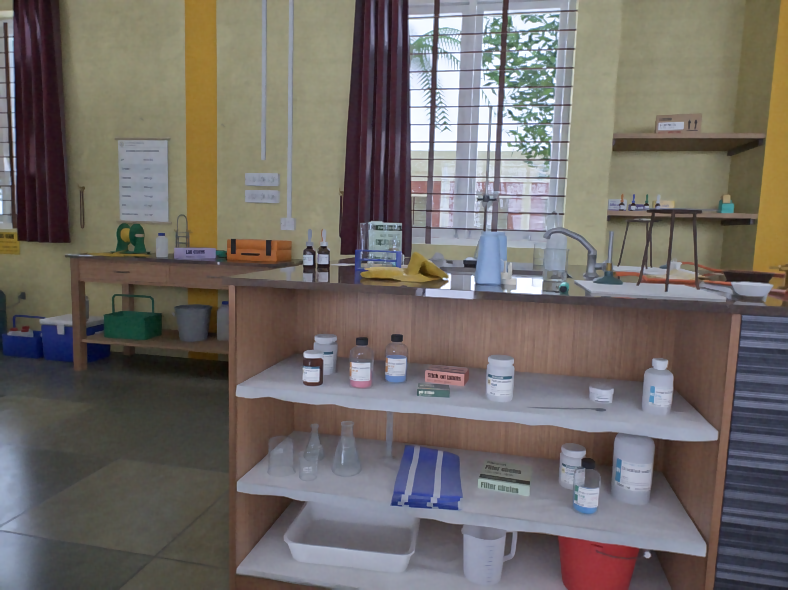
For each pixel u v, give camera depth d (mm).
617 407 1398
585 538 1333
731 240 3780
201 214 4150
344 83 3826
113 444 2596
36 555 1724
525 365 1728
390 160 3657
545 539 1739
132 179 4219
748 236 3509
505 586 1501
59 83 4165
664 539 1298
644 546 1308
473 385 1557
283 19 3869
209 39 3994
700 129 3506
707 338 1358
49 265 4476
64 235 4346
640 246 4054
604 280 1531
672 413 1364
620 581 1425
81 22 4193
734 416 1236
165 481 2243
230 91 4004
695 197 3944
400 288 1352
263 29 3889
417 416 1818
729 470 1250
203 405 3191
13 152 4471
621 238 4075
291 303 1837
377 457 1708
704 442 1339
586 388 1563
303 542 1676
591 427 1303
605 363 1678
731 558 1269
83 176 4326
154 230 4247
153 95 4132
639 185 4012
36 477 2242
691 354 1469
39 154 4219
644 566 1613
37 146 4205
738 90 3802
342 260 2342
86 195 4338
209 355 4258
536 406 1386
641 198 4019
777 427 1220
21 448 2518
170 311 4291
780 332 1200
